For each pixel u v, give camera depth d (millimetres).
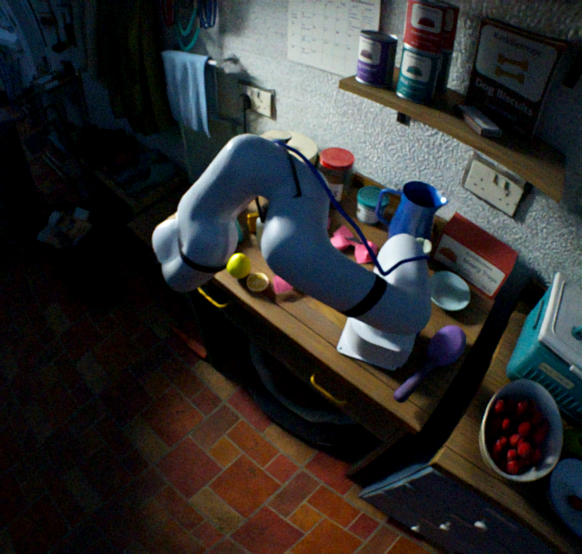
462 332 735
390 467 1152
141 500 1232
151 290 1949
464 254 825
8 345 1659
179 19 1050
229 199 489
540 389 573
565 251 694
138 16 1061
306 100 1030
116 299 1905
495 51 496
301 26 844
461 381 1075
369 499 1115
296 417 1421
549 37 434
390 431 785
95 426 1438
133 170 1747
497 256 783
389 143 930
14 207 1844
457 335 726
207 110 1271
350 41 786
